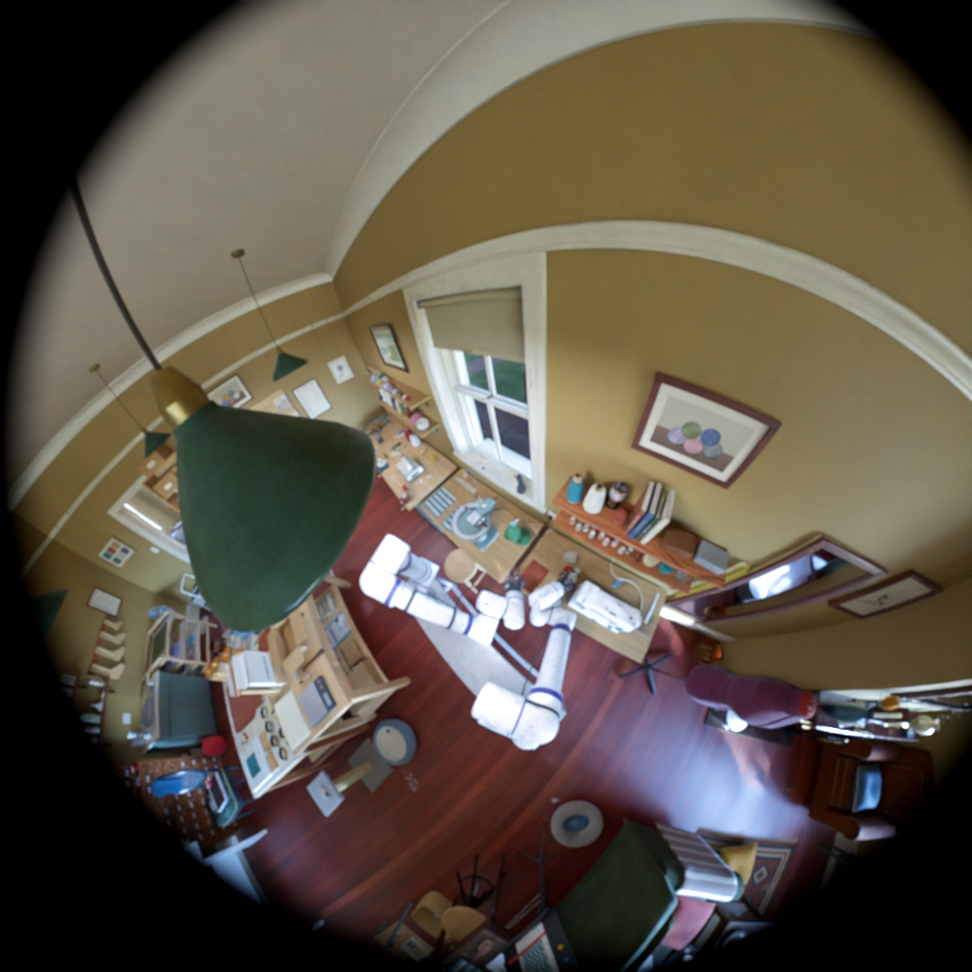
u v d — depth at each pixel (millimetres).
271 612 73
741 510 543
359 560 1909
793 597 474
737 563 659
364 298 1287
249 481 91
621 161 219
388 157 342
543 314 604
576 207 347
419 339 1154
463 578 1500
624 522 801
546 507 1466
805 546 380
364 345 2113
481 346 950
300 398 1982
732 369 378
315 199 384
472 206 460
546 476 1210
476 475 1998
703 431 508
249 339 1115
